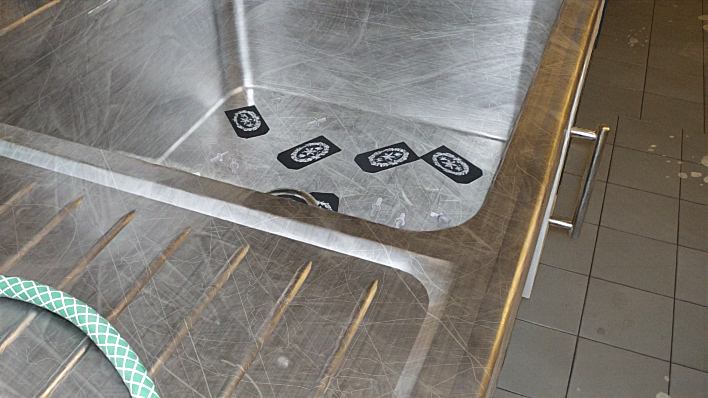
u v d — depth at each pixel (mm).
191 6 994
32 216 480
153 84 950
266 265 446
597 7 748
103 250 455
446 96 1042
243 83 1155
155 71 948
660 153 2103
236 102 1124
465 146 1034
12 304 417
